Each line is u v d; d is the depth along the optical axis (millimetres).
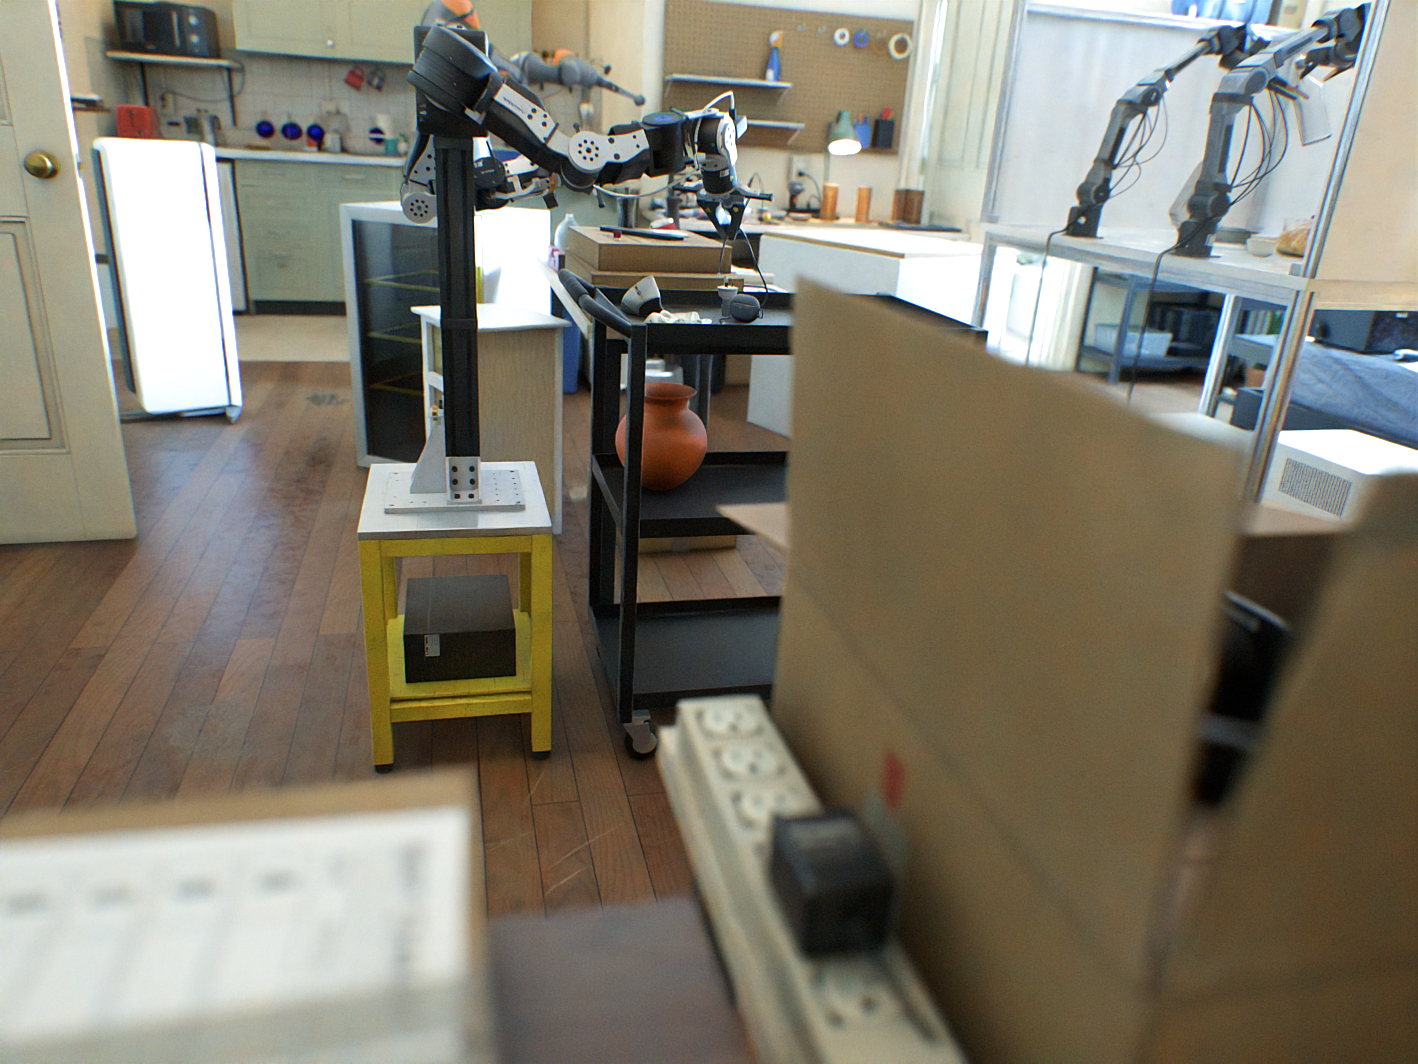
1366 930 314
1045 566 340
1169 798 287
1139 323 5726
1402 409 3259
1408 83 2025
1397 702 265
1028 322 6748
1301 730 261
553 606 2495
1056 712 343
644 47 4587
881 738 494
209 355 3747
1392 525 235
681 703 623
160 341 3634
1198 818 592
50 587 2432
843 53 4781
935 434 409
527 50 5893
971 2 4611
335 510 3020
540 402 2780
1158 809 293
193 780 1764
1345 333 3492
